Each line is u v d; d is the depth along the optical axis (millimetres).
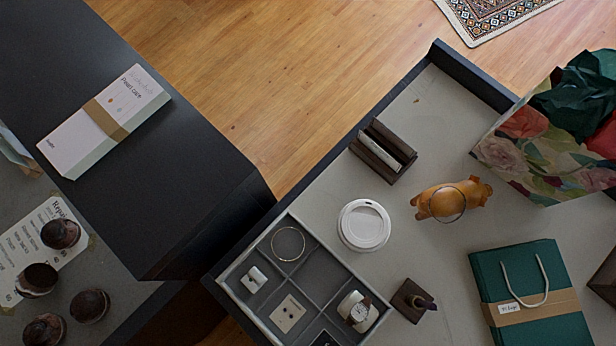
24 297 696
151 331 772
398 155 705
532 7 1888
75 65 626
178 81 1841
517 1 1902
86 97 608
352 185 736
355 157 753
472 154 736
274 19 1927
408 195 727
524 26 1866
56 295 733
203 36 1912
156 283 734
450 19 1883
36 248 761
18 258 756
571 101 485
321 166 750
